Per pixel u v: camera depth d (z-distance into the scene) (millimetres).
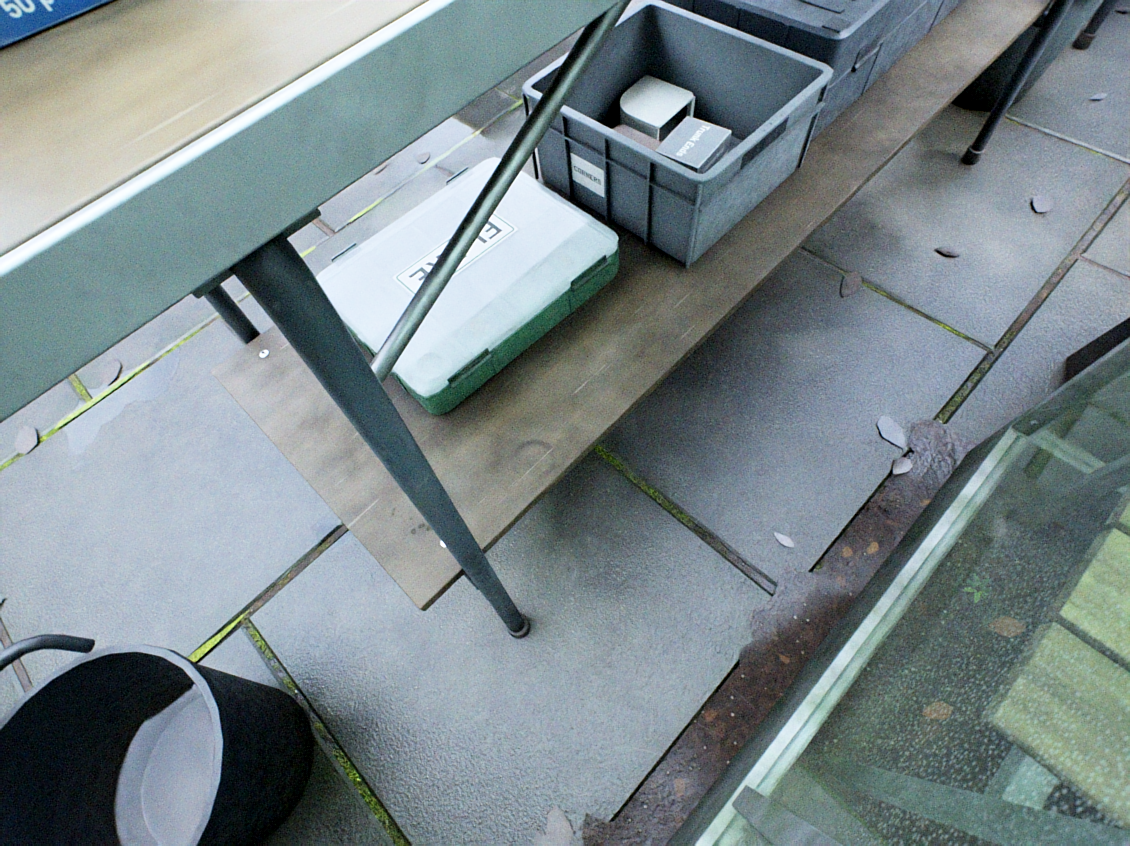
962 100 1237
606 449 955
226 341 1142
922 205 1131
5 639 906
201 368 1116
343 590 885
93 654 613
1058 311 993
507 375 679
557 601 847
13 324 107
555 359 683
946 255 1069
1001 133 1202
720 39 731
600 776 740
